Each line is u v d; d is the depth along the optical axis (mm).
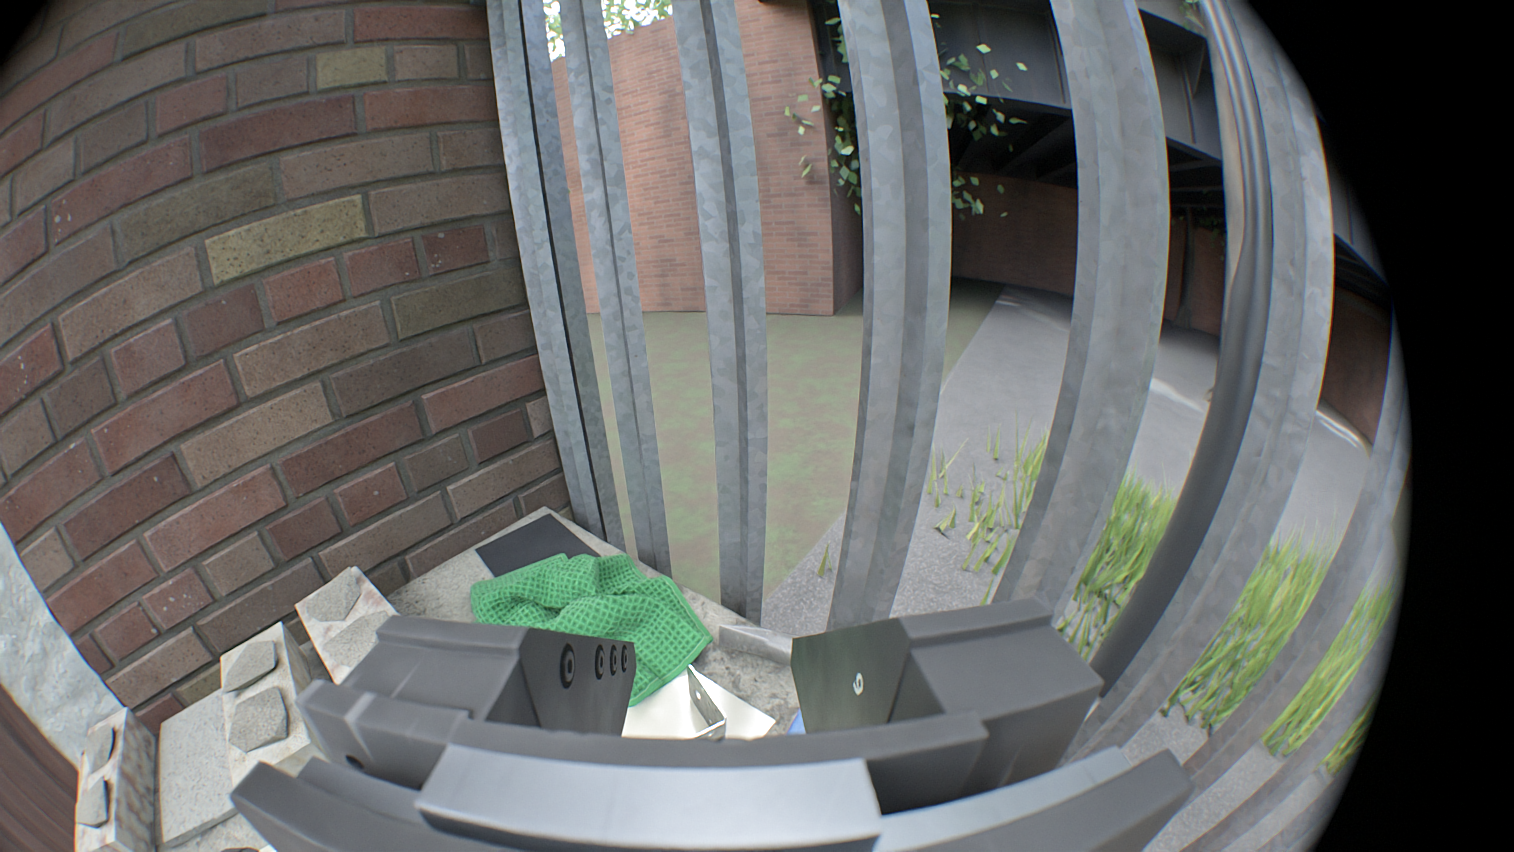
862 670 68
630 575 551
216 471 413
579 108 386
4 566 154
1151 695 198
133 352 293
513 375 702
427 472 642
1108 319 175
